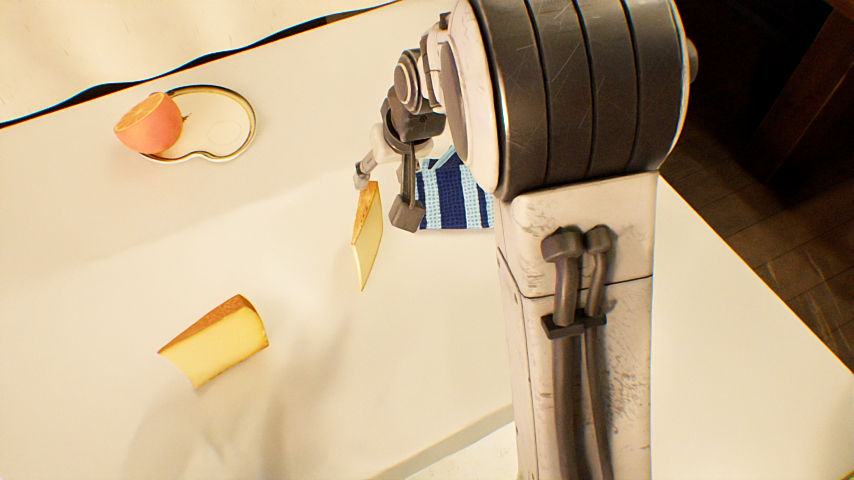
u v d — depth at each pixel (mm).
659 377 710
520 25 156
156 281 801
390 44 1080
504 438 655
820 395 694
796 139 1653
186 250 829
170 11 981
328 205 870
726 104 2033
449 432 678
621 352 203
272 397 706
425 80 414
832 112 1610
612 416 214
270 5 1060
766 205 1782
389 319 762
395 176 899
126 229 853
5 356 743
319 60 1059
